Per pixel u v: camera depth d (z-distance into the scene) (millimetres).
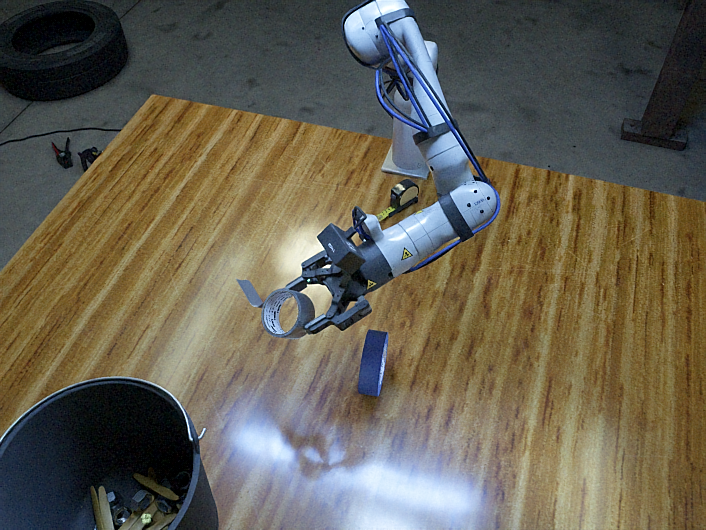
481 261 1428
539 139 2804
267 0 3622
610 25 3419
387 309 1346
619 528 1052
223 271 1417
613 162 2704
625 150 2753
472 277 1399
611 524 1056
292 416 1191
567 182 1589
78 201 1566
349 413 1194
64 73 2930
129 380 940
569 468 1120
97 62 3003
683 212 1519
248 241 1474
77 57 2925
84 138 2847
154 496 1074
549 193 1564
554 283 1385
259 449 1150
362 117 2915
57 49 3330
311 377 1244
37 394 1224
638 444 1146
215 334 1311
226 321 1331
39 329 1322
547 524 1058
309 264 1037
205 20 3489
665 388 1218
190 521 867
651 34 3360
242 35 3382
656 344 1282
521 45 3292
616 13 3501
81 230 1503
